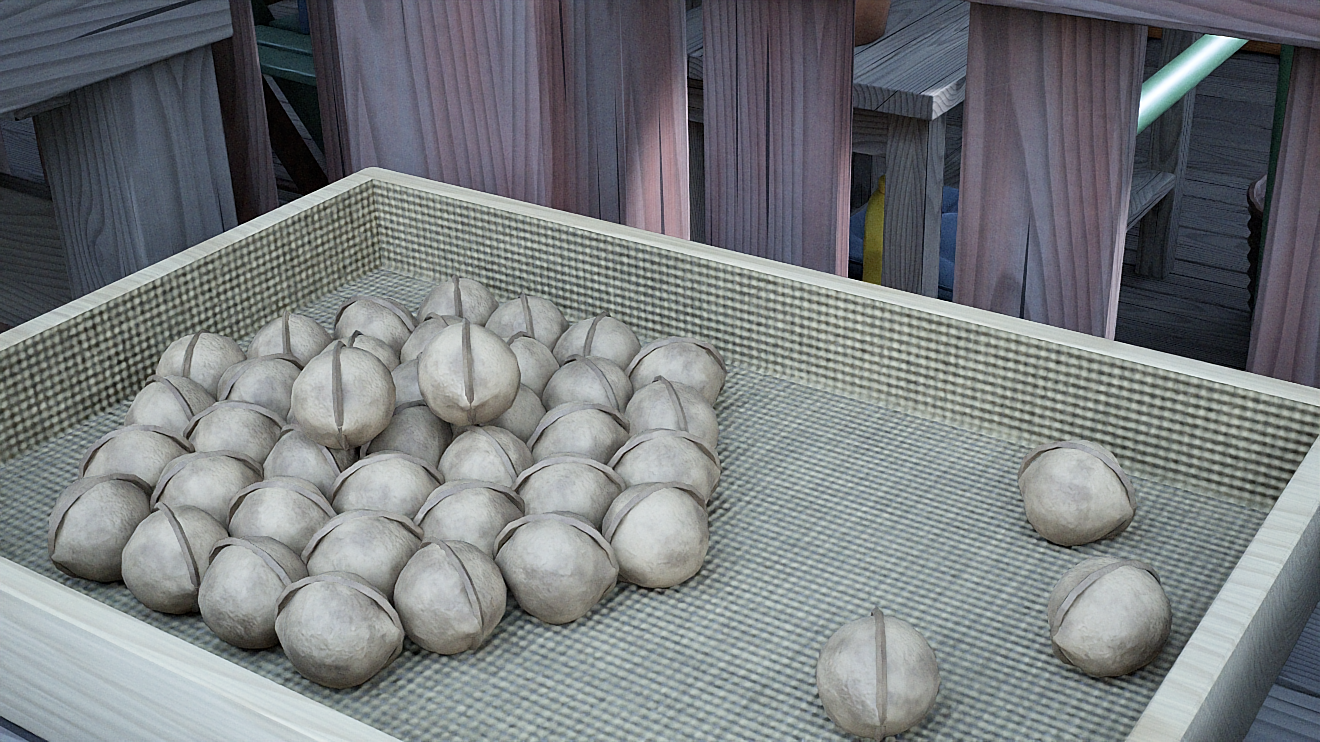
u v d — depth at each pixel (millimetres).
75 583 505
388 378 509
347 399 497
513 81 727
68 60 697
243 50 947
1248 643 412
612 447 528
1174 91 1285
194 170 781
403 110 771
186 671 400
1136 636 437
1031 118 686
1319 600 498
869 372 588
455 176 769
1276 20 576
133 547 477
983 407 567
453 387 508
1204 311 2312
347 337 581
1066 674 453
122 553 483
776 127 758
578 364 558
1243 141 2898
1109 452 504
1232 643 399
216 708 397
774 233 782
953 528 518
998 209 711
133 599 496
